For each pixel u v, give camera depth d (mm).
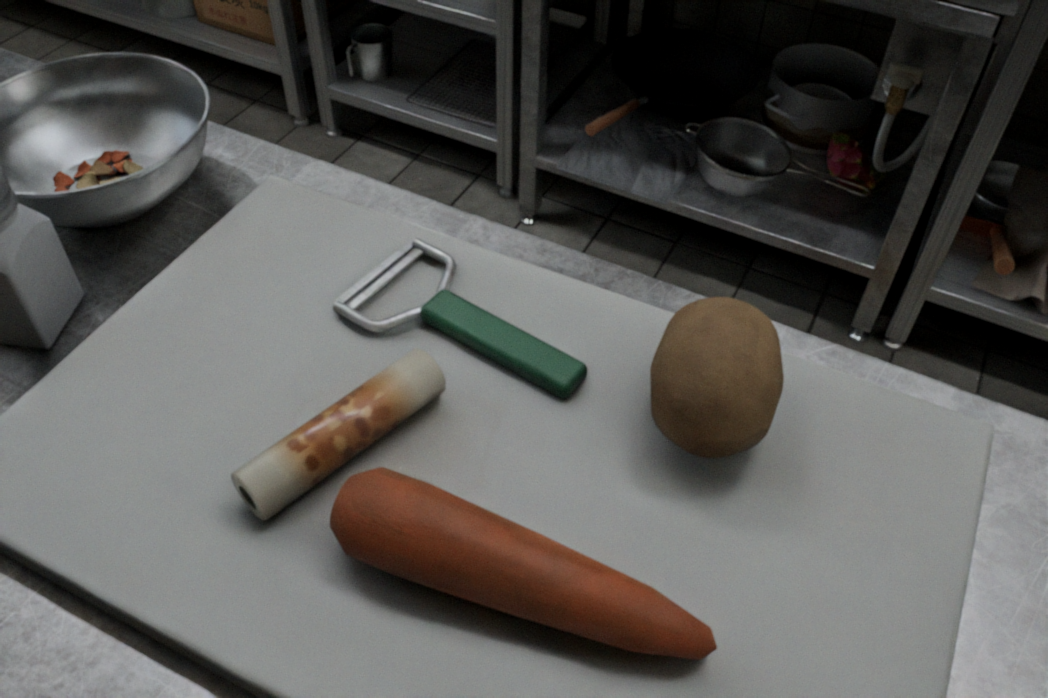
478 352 471
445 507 364
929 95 1420
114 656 376
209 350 469
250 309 489
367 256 520
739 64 1885
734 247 1854
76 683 367
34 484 411
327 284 503
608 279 536
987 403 477
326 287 502
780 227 1625
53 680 368
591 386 457
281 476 389
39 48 2344
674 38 1939
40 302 476
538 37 1572
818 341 506
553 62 2046
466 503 371
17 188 561
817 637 368
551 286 505
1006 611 396
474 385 456
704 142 1797
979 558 414
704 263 1819
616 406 448
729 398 385
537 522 403
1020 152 1809
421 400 429
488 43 2104
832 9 1878
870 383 462
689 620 349
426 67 2037
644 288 532
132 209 527
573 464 424
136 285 526
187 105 594
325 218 542
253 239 528
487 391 453
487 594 355
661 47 1938
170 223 564
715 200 1674
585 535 399
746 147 1736
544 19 1560
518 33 1678
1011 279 1542
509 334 465
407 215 573
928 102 1428
